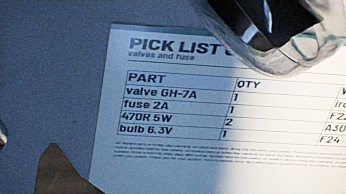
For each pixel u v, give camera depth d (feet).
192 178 1.205
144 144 1.142
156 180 1.202
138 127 1.116
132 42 1.003
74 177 0.586
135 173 1.187
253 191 1.239
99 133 1.119
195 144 1.150
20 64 1.021
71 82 1.050
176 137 1.136
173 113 1.101
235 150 1.166
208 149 1.160
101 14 0.972
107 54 1.015
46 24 0.977
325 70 1.062
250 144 1.159
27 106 1.076
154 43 1.007
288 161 1.192
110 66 1.030
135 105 1.084
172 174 1.195
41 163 0.638
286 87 1.080
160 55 1.022
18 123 1.098
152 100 1.080
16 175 1.176
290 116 1.122
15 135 1.115
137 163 1.171
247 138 1.149
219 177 1.208
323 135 1.156
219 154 1.170
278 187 1.236
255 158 1.182
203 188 1.224
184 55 1.025
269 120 1.125
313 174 1.219
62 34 0.990
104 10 0.968
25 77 1.037
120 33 0.991
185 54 1.024
